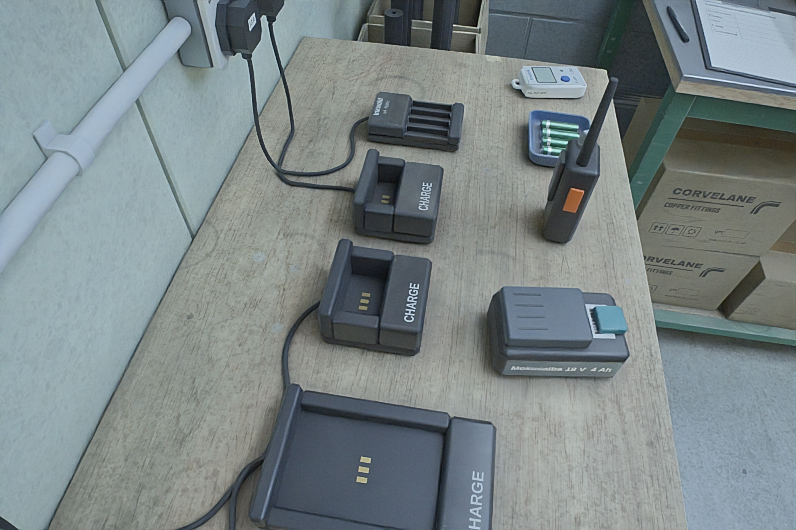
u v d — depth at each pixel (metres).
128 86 0.389
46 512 0.387
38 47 0.320
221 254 0.554
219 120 0.600
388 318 0.458
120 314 0.457
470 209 0.606
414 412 0.424
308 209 0.599
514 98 0.750
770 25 0.975
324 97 0.738
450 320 0.511
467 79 0.778
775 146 1.161
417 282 0.484
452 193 0.622
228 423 0.440
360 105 0.728
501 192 0.626
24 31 0.307
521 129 0.705
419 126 0.669
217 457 0.422
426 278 0.489
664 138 0.974
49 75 0.334
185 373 0.467
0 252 0.289
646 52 1.457
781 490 1.296
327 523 0.369
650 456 0.431
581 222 0.599
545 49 1.502
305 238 0.572
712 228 1.212
